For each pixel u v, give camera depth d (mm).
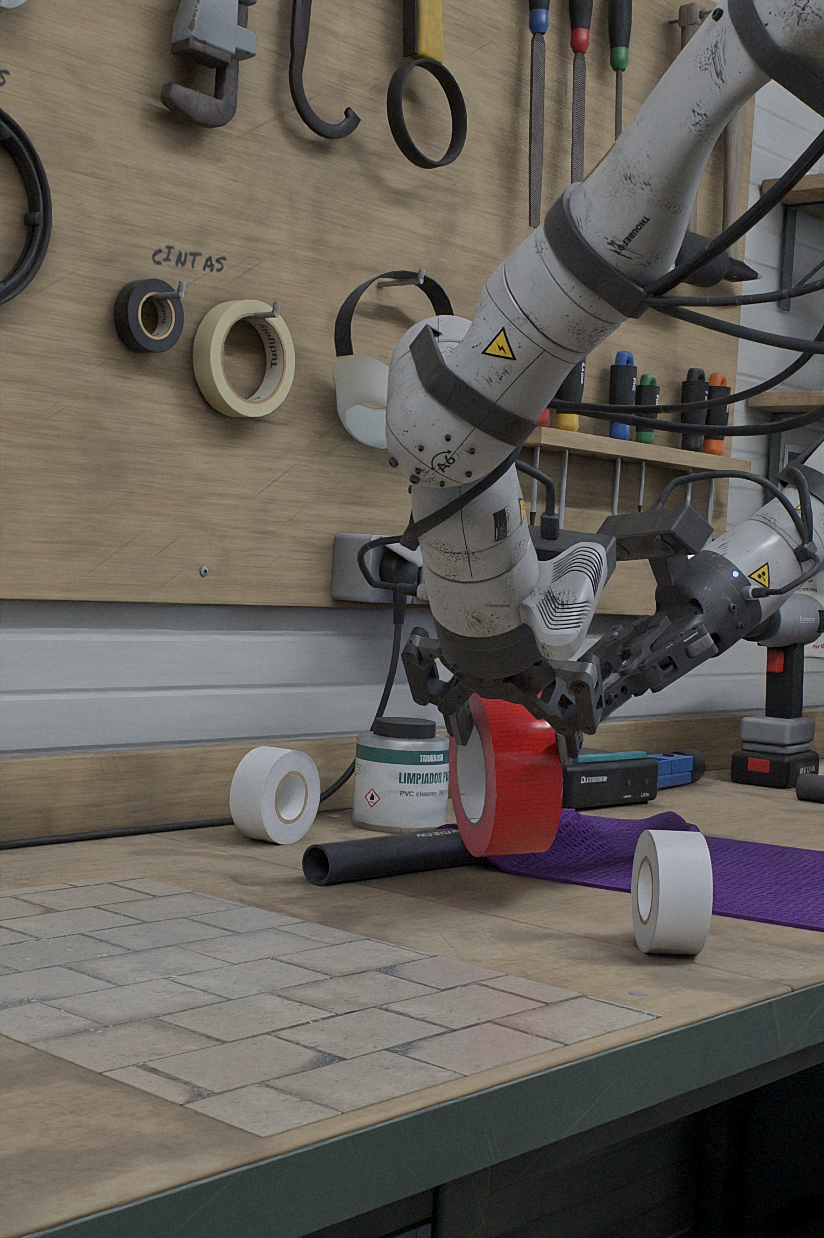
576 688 1126
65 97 1360
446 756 1563
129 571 1445
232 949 1056
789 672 2074
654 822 1599
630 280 870
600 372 1945
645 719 2089
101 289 1401
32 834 1383
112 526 1427
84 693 1447
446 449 944
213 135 1481
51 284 1363
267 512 1562
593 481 1950
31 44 1332
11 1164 676
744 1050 1004
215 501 1513
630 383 1925
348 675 1693
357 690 1705
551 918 1210
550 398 943
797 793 1941
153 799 1478
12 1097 756
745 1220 2222
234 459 1527
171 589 1481
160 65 1431
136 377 1435
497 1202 1947
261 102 1520
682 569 1311
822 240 2362
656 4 1977
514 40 1785
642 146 836
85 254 1386
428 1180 786
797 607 2039
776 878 1409
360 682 1708
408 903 1232
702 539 1259
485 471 963
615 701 1257
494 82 1765
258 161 1523
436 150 1704
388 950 1078
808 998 1061
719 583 1299
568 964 1073
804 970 1096
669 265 884
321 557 1620
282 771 1436
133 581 1449
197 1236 677
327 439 1615
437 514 1007
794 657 2075
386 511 1686
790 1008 1044
